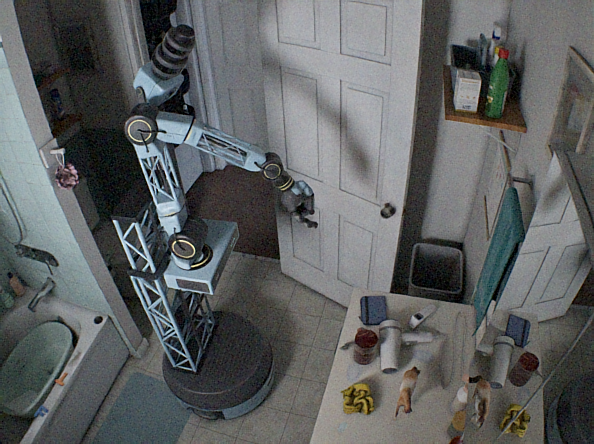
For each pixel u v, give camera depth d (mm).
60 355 2325
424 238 2565
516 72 1476
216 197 3734
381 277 2372
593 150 735
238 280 2992
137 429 2132
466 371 1454
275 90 2096
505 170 1555
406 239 2610
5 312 2235
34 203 1768
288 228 2676
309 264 2759
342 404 1401
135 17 2163
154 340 2618
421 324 1637
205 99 3593
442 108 2007
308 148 2186
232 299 2864
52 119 2473
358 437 1301
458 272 2273
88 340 2097
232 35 3243
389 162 1903
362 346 1448
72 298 2265
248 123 3762
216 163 4025
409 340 1539
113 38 2236
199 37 3222
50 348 2354
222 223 1881
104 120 2667
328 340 2582
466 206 2329
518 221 1034
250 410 2172
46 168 1597
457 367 1472
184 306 1911
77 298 2240
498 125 1317
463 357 1496
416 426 1312
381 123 1820
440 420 1318
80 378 2016
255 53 3299
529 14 1261
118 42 2247
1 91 1368
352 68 1744
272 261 3113
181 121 1340
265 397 2302
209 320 2306
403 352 1546
